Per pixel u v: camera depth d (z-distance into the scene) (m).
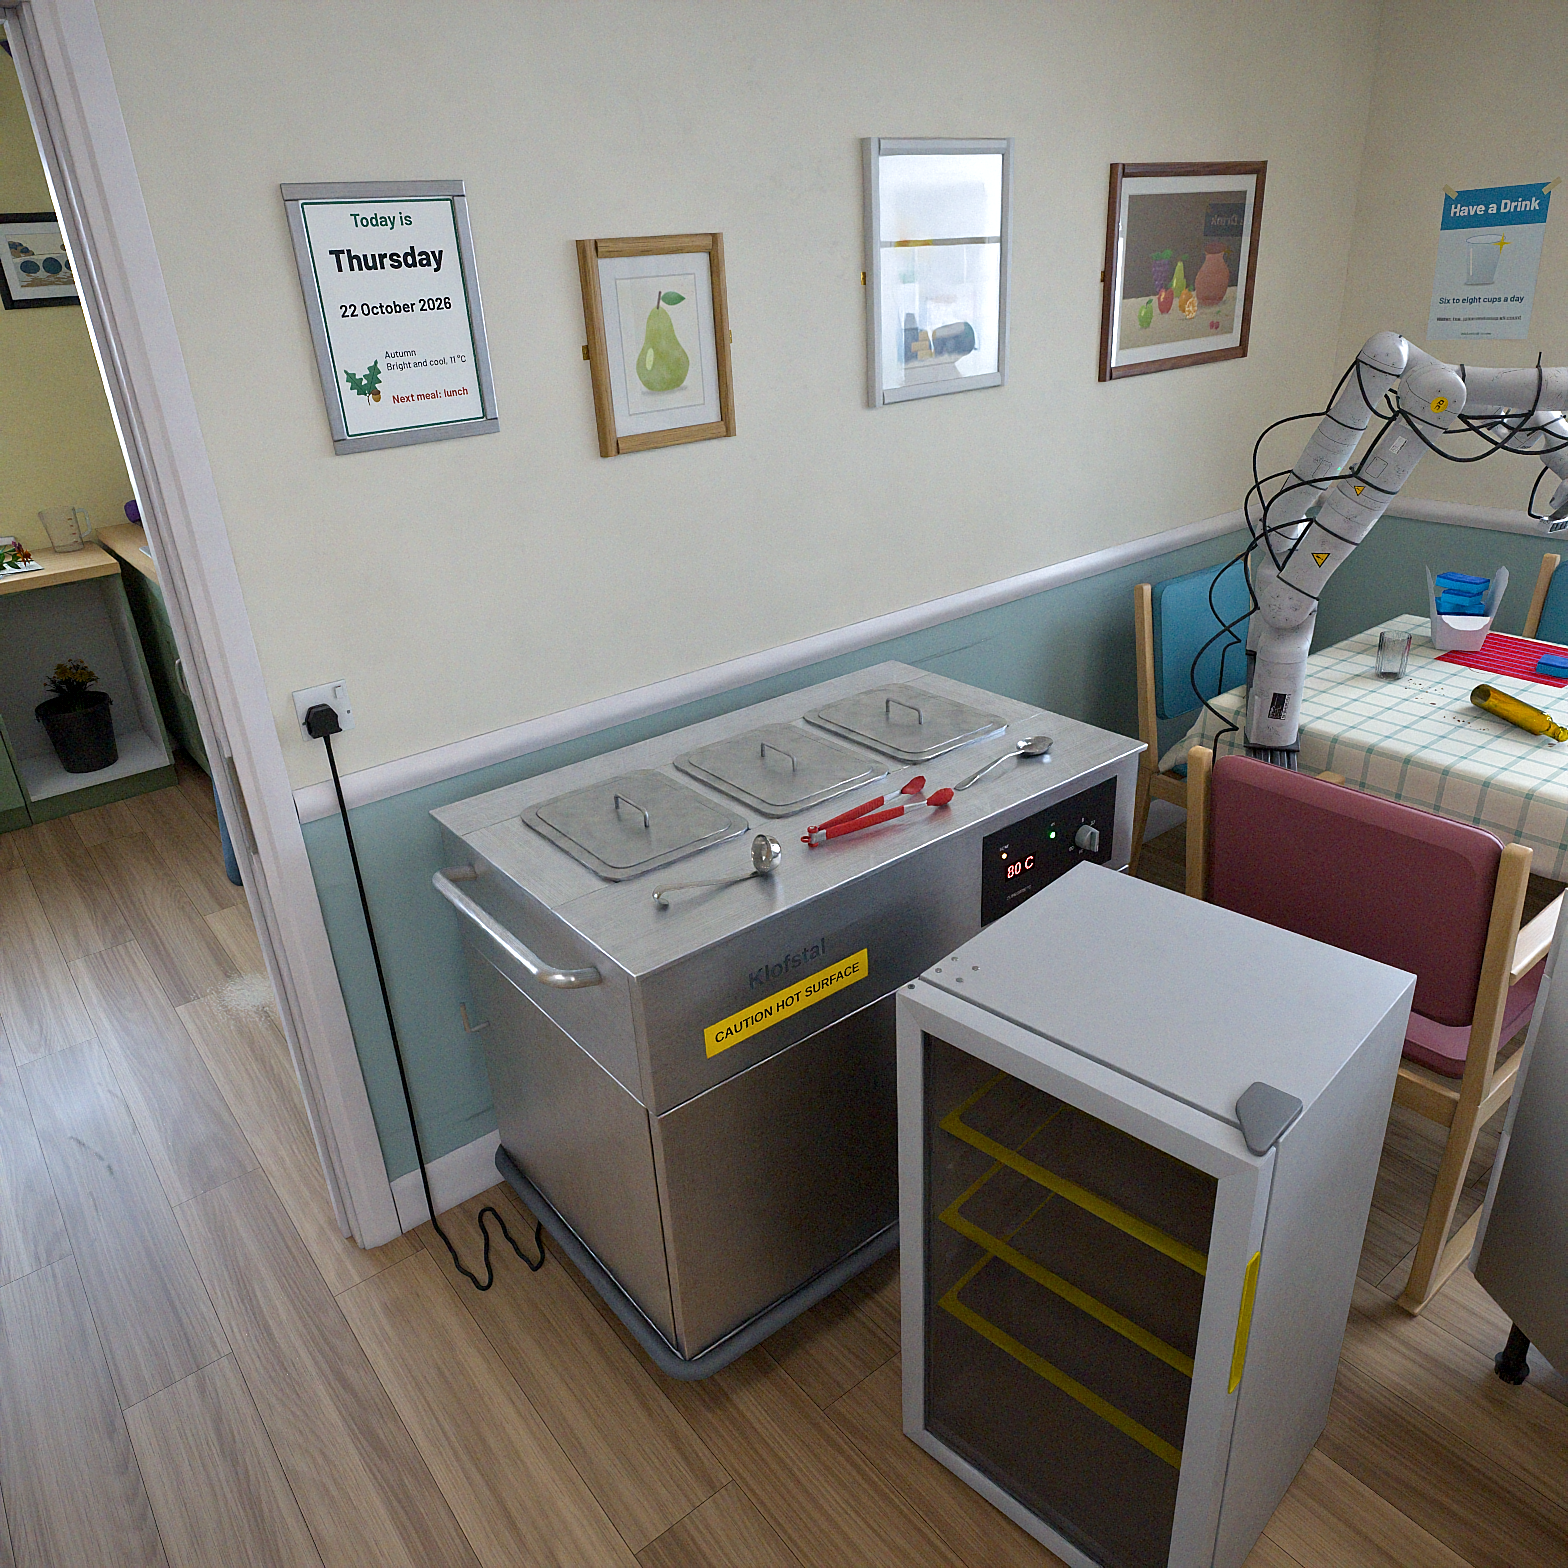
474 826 1.915
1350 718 2.526
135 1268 2.277
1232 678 3.196
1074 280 2.715
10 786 4.013
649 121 1.973
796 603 2.486
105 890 3.682
